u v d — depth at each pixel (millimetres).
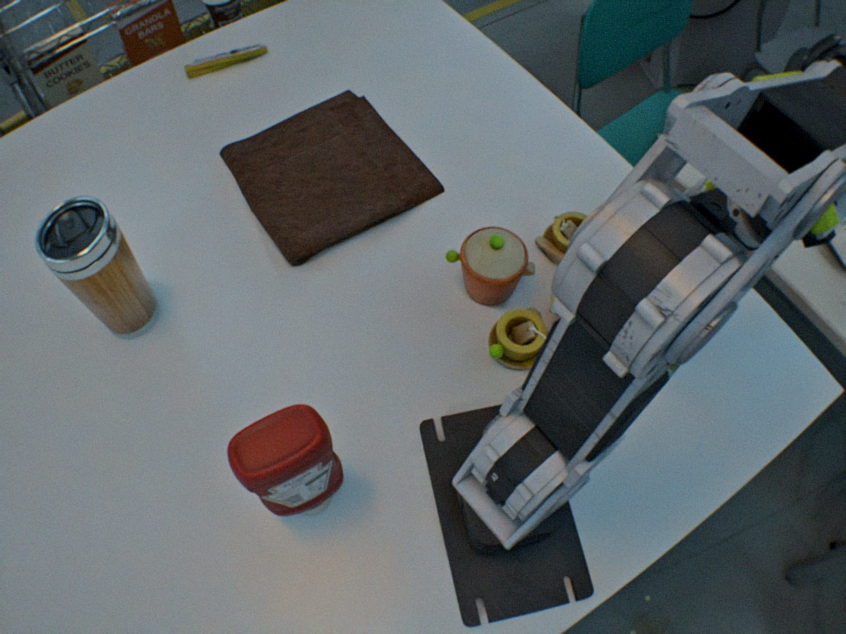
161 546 620
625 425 410
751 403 684
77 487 649
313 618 588
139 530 628
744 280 280
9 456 664
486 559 604
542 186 833
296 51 975
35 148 896
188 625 583
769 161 252
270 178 824
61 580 600
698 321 291
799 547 1432
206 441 674
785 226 269
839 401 1613
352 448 670
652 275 285
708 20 1939
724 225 310
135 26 1275
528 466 472
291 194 811
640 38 1309
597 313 308
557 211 813
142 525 630
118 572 607
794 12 2488
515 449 478
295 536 627
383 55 964
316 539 625
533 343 684
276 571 610
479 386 701
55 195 847
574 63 2256
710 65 2118
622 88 2192
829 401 682
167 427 682
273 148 851
